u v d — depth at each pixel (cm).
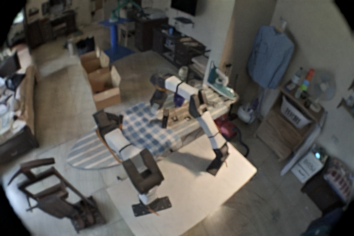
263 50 172.3
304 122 163.3
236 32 153.7
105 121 66.5
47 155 169.9
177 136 108.9
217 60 172.1
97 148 95.4
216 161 97.4
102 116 65.7
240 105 277.2
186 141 217.2
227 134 209.5
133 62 330.1
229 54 172.0
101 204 147.6
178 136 109.1
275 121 192.6
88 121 218.2
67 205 80.8
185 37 305.7
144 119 115.5
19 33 417.1
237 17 139.0
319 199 147.5
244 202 166.9
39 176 70.5
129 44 388.1
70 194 145.9
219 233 141.3
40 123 200.2
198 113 86.4
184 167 97.0
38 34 355.1
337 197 120.9
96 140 99.0
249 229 143.9
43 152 171.0
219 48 162.9
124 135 104.6
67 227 118.6
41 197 78.1
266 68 178.4
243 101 276.0
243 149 217.5
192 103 85.1
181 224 73.8
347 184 113.8
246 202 166.9
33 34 341.2
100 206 145.9
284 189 178.3
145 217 74.2
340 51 114.4
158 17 324.6
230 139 217.6
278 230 139.8
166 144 104.4
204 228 144.8
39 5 309.8
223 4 133.3
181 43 284.5
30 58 333.0
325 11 107.3
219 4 229.3
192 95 83.4
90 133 101.7
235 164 101.4
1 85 158.0
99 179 166.6
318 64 148.2
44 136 187.4
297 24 149.0
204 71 237.1
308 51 153.3
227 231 142.9
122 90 269.0
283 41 146.9
